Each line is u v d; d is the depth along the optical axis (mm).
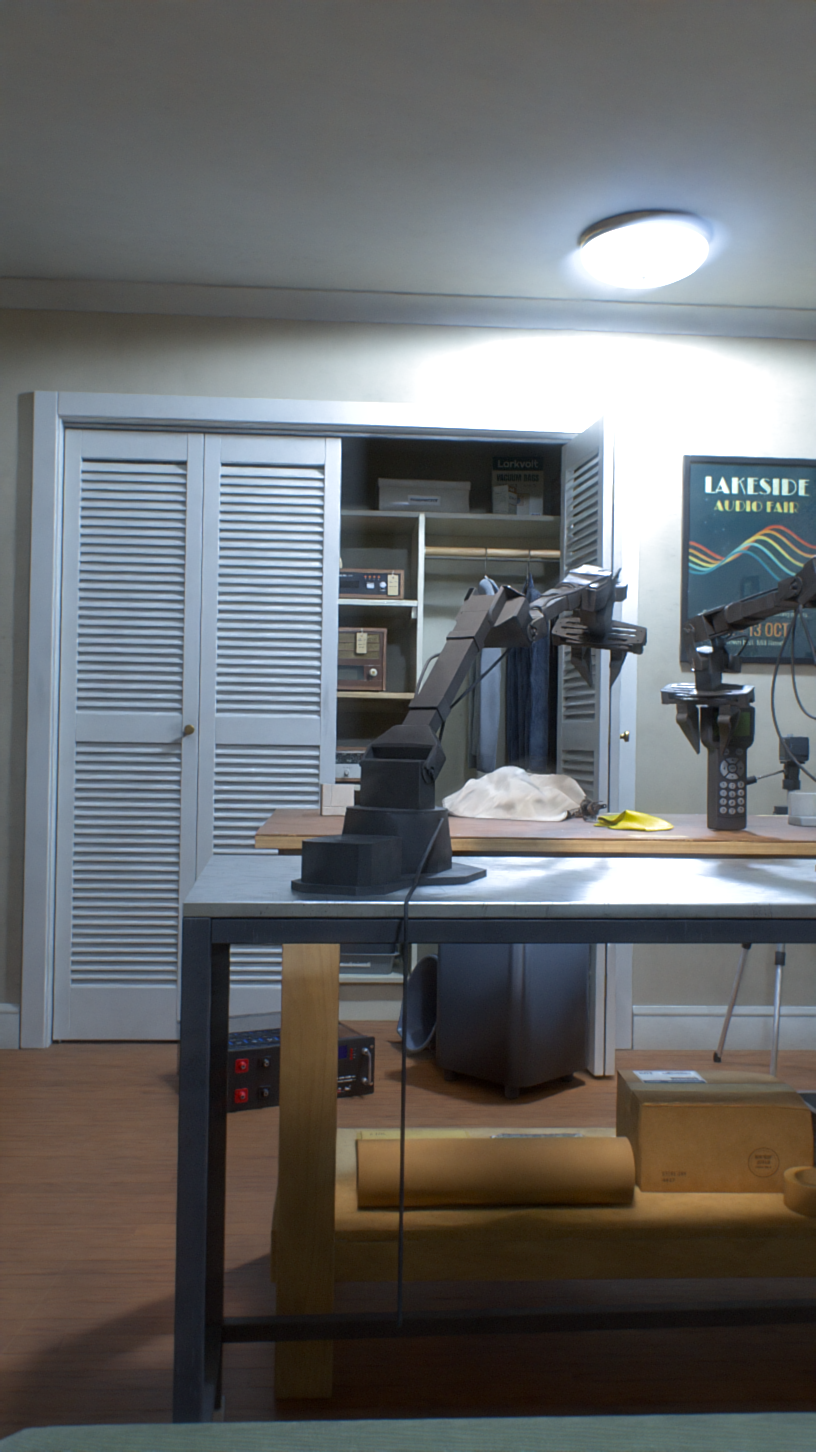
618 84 2594
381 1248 1851
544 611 1680
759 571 3949
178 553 3890
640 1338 2008
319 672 3915
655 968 3924
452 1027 3448
